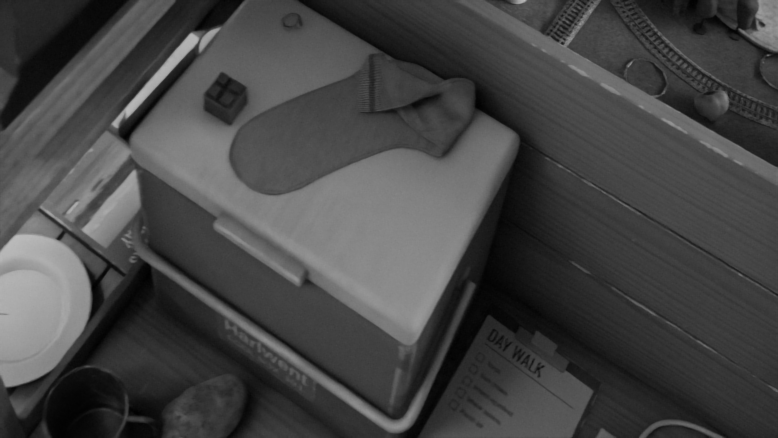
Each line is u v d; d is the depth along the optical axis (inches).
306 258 34.11
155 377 42.37
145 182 37.15
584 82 35.76
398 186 35.97
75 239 47.71
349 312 34.82
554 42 36.19
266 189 35.14
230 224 34.96
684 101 56.05
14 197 33.70
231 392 40.65
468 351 44.59
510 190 41.73
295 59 38.65
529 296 45.60
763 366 39.76
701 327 40.38
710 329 40.15
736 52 58.62
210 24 56.15
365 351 35.72
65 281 45.87
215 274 38.69
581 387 44.27
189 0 39.45
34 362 43.54
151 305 44.16
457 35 37.85
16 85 33.63
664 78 56.83
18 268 46.31
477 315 45.78
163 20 38.73
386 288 33.65
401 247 34.59
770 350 38.97
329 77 38.35
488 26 36.68
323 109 37.35
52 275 46.22
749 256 36.52
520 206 42.01
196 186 35.23
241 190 35.10
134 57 37.57
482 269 43.53
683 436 43.71
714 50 58.50
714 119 55.00
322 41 39.31
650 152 36.07
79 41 35.69
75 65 33.19
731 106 56.05
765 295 37.29
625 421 43.78
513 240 43.70
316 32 39.53
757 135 55.31
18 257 46.26
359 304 33.85
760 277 36.86
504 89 38.24
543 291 44.78
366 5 39.64
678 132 34.78
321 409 41.02
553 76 36.42
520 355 44.78
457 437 42.34
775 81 57.71
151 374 42.42
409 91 37.61
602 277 41.89
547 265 43.46
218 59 38.20
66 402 39.60
